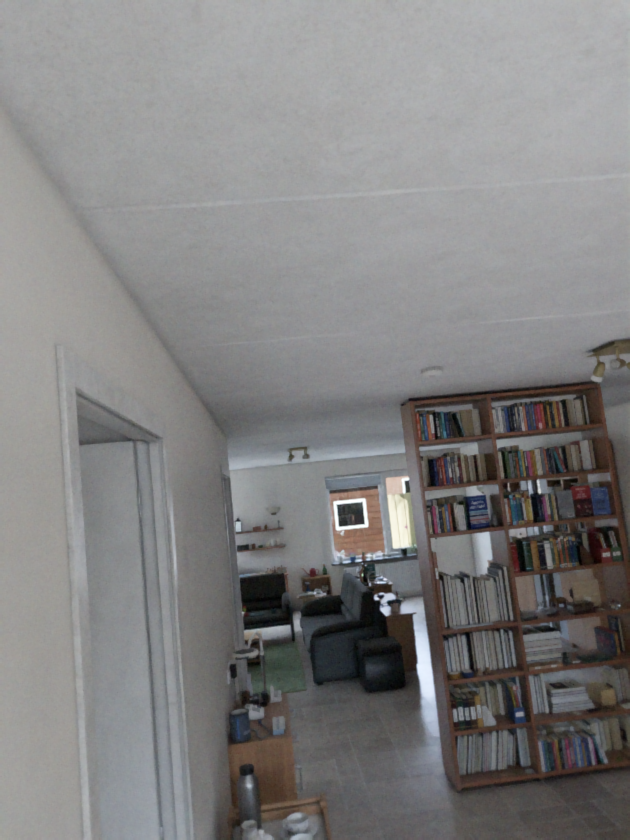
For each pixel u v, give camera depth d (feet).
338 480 40.616
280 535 39.642
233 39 2.882
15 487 2.868
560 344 10.664
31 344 3.250
